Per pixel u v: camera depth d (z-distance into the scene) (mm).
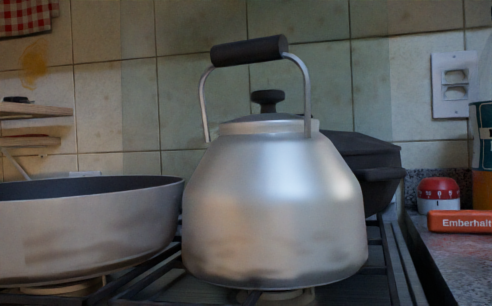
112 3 999
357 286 473
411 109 852
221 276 380
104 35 1006
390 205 809
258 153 391
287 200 369
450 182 745
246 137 406
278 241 367
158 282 515
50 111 919
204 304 348
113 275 550
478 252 509
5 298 391
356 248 397
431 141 847
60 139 1041
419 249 622
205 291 477
